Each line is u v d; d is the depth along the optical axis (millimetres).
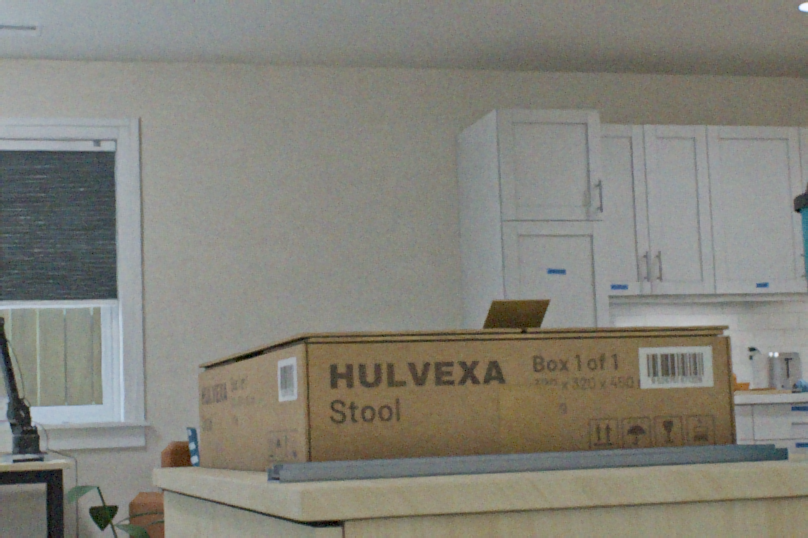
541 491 885
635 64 7200
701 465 1005
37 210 6658
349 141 7005
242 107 6899
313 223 6922
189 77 6855
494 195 6587
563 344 1212
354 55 6832
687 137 7062
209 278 6780
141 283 6690
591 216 6597
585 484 892
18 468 5709
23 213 6646
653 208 6982
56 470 5771
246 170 6873
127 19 6115
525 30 6510
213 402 1514
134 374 6647
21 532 6470
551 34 6592
